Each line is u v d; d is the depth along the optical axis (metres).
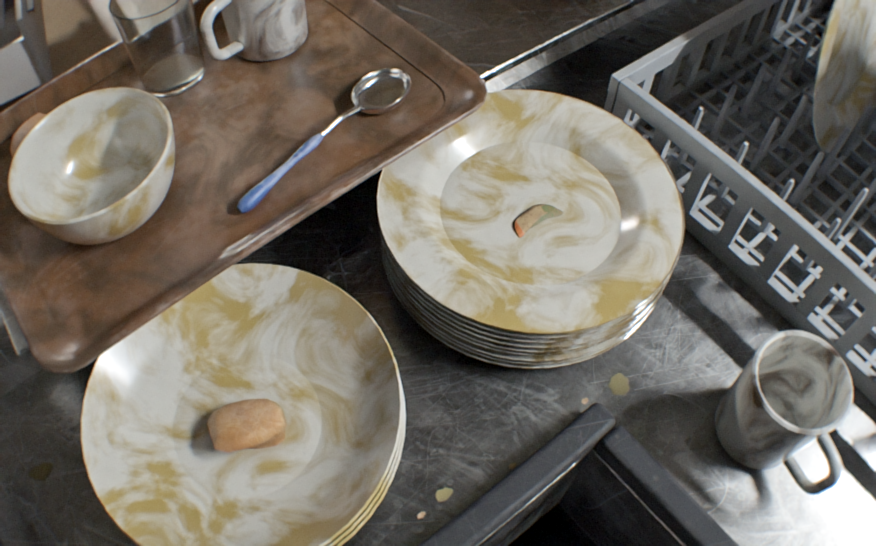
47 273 0.486
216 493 0.459
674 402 0.532
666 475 0.478
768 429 0.443
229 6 0.558
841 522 0.474
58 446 0.498
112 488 0.429
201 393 0.500
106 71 0.607
